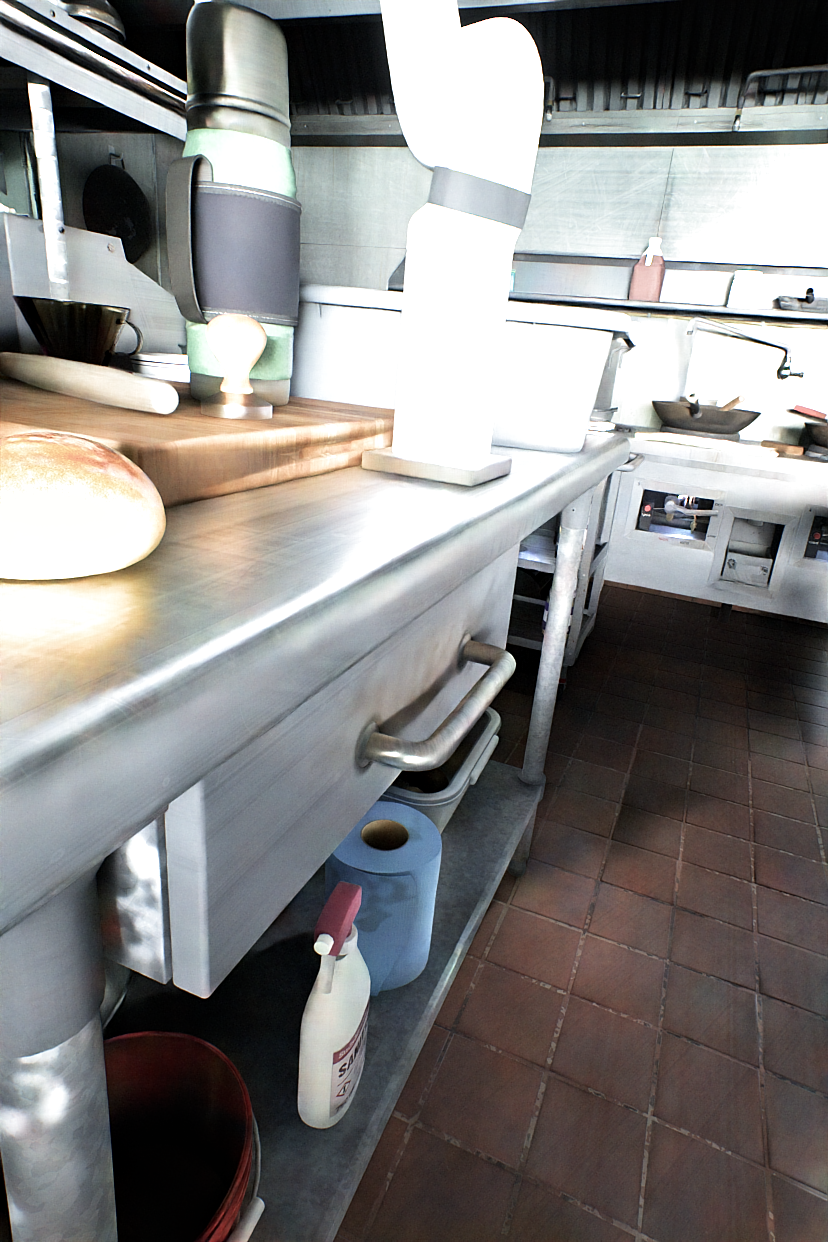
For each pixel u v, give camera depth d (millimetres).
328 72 3096
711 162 2885
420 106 559
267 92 608
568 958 1307
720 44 2560
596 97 2807
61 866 197
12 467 294
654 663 2672
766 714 2347
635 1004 1226
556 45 2735
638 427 3099
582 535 1237
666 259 2983
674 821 1738
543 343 848
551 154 3087
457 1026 1155
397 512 499
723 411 2443
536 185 3144
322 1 2170
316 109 3229
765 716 2332
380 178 3382
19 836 181
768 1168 999
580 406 877
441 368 604
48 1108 288
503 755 1954
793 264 2826
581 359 848
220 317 563
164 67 3203
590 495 1210
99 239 1102
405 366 623
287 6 2212
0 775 182
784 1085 1114
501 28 522
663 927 1403
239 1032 850
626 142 2919
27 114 1367
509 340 854
